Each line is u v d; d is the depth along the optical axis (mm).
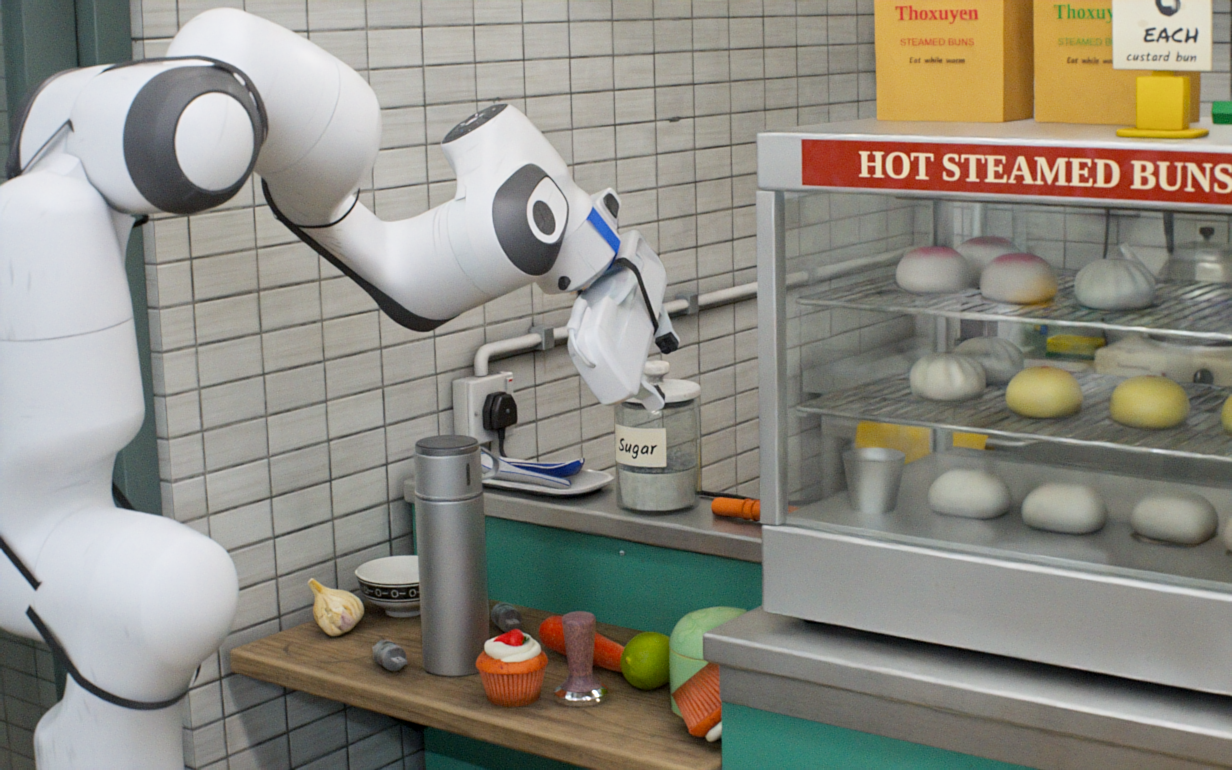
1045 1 1758
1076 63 1747
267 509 2280
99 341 1319
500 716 1992
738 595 2174
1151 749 1548
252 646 2234
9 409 1319
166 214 2115
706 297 2944
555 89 2642
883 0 1826
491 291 1668
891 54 1832
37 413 1313
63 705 1361
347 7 2309
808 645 1762
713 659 1806
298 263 2285
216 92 1314
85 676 1339
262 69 1408
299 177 1479
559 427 2719
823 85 3210
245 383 2234
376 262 1658
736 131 3011
